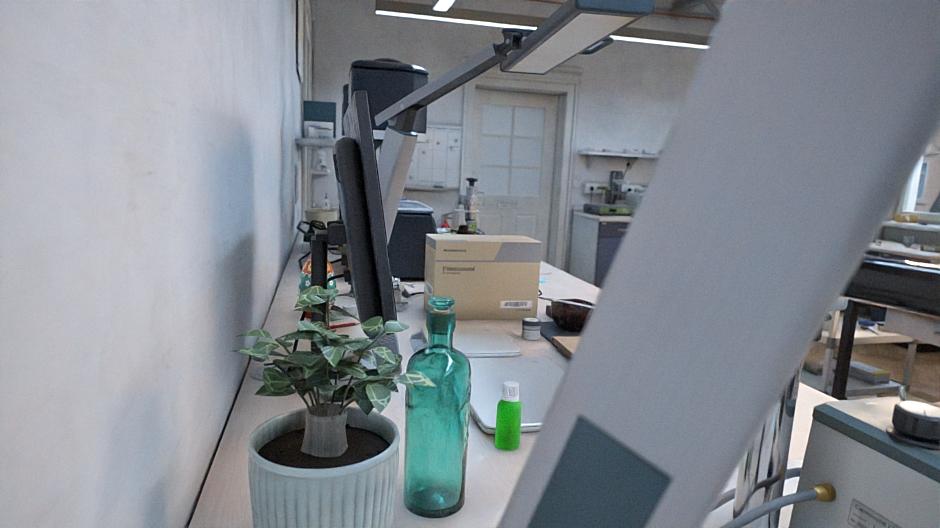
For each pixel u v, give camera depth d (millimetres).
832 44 166
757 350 186
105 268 371
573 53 1260
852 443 491
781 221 178
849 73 164
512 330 1351
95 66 352
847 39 164
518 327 1379
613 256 5749
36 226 282
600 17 958
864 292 402
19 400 267
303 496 478
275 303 1495
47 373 294
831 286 175
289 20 2171
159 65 486
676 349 201
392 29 5551
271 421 563
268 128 1413
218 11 749
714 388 195
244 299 1015
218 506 621
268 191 1426
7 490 258
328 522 486
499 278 1422
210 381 717
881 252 5167
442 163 5857
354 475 488
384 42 5555
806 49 170
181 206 565
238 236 938
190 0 595
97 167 356
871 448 475
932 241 5508
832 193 169
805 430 882
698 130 189
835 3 164
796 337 181
